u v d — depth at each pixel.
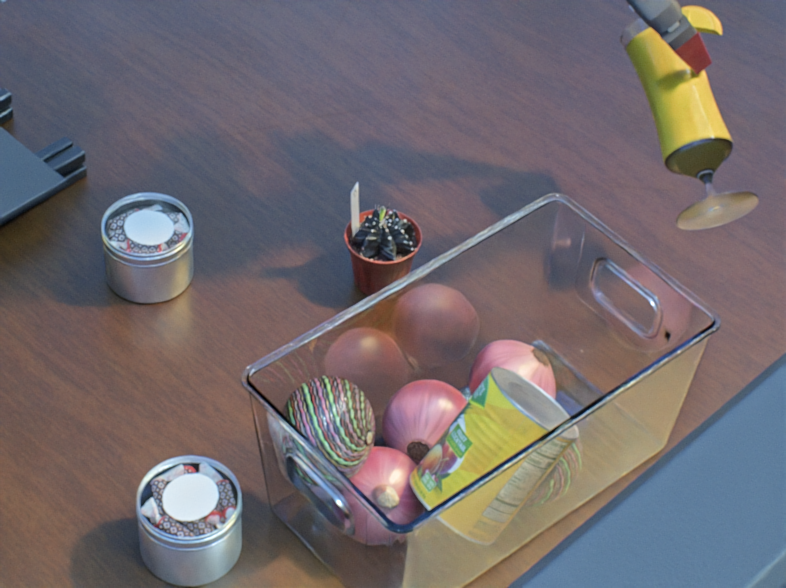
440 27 1.902
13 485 1.464
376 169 1.743
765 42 1.898
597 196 1.724
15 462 1.480
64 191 1.710
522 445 1.345
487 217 1.700
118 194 1.709
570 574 0.152
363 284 1.615
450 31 1.897
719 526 0.156
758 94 1.838
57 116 1.785
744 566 0.153
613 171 1.750
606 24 1.913
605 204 1.717
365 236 1.592
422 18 1.912
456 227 1.689
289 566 1.415
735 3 1.945
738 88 1.844
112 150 1.752
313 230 1.681
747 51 1.887
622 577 0.152
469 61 1.863
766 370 0.171
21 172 1.673
